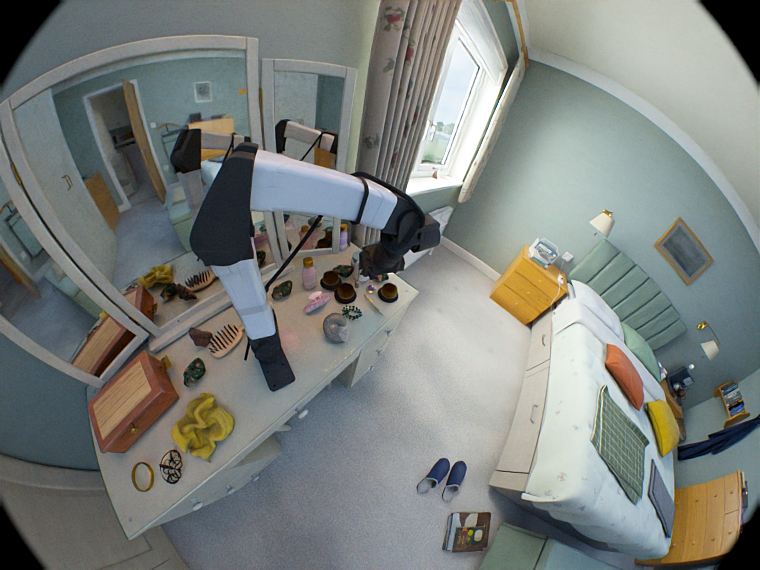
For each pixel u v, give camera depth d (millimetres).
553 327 1278
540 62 751
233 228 156
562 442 570
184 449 229
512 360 1482
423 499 753
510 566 361
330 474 778
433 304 1730
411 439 976
